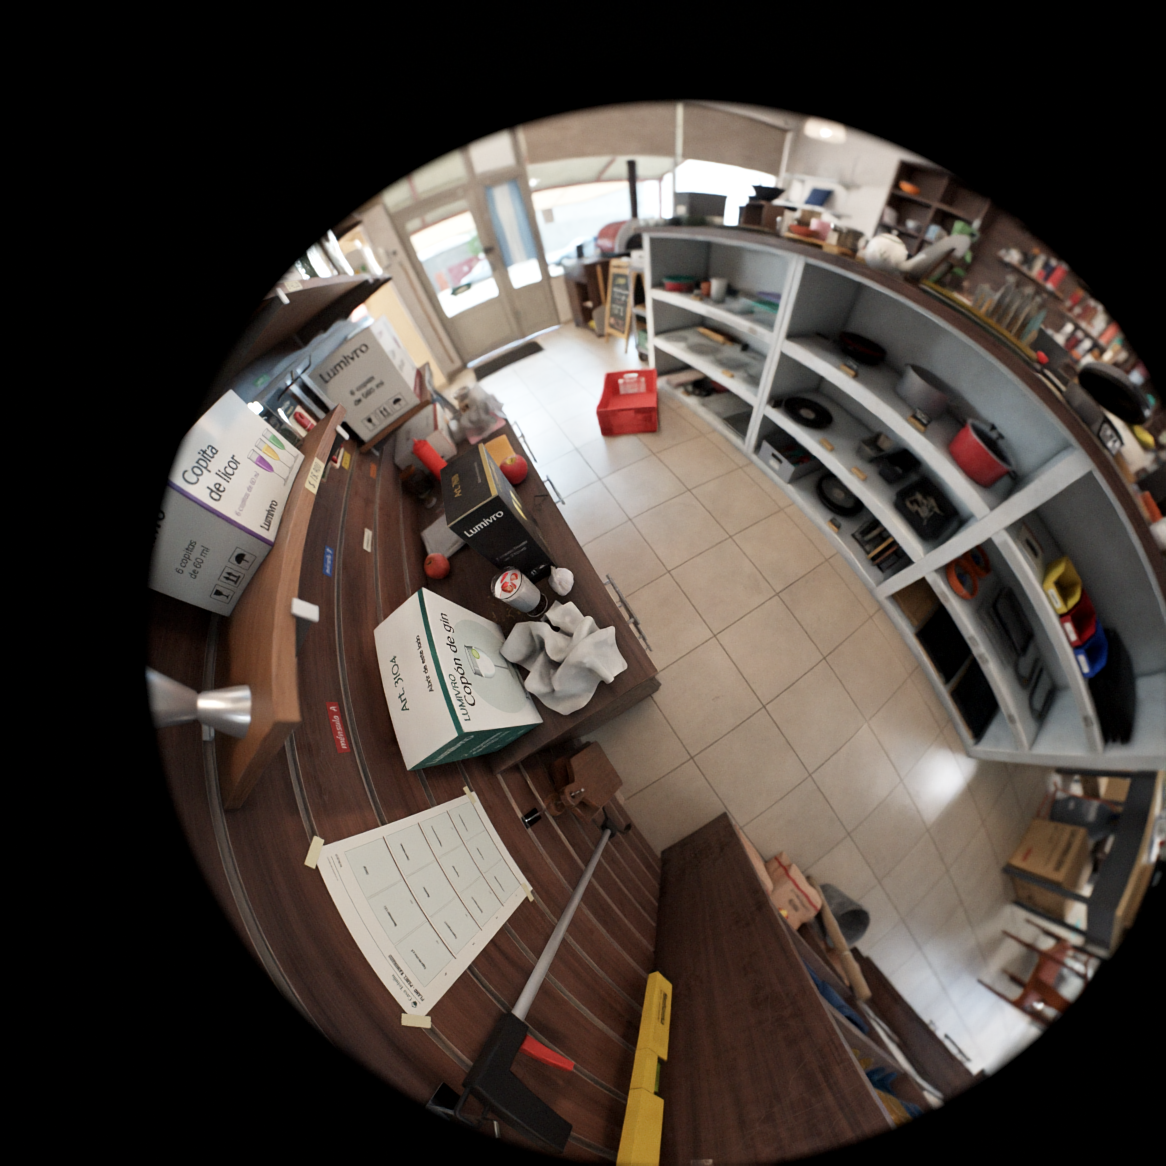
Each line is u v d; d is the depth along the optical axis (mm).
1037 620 781
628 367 1880
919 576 980
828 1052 111
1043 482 370
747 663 1210
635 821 994
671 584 1305
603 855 616
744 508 1432
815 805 1044
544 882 381
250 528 71
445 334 1591
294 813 103
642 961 395
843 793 1054
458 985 127
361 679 277
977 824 956
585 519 1404
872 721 1139
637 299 1632
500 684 419
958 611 870
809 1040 139
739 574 1324
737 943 388
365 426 371
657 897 670
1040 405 267
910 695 1170
